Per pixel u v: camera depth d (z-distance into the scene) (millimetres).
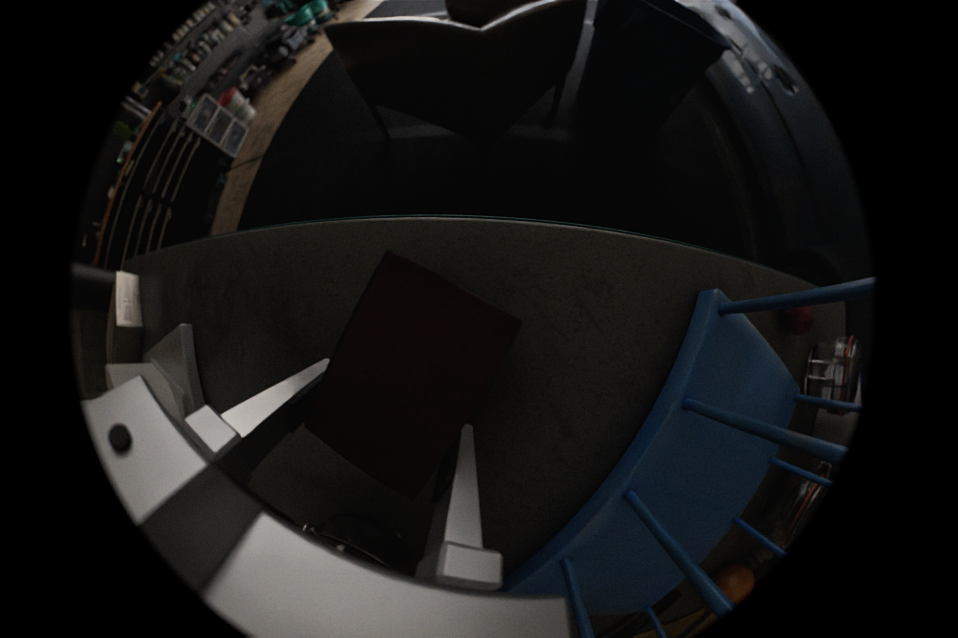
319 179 1139
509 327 74
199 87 730
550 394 119
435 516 64
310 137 1190
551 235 128
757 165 742
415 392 73
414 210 1069
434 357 74
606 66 700
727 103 791
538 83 651
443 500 66
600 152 1037
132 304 146
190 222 999
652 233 980
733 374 93
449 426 72
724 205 956
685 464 91
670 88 602
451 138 1098
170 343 129
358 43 469
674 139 1018
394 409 73
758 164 729
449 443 71
